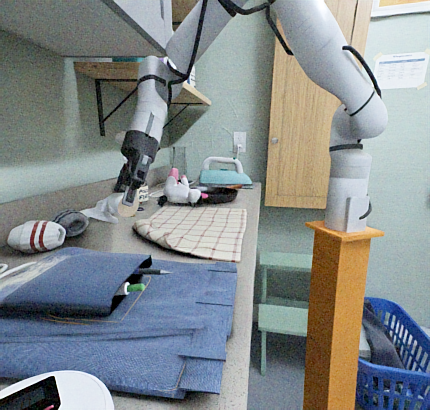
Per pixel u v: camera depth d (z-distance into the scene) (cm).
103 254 46.2
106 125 104.4
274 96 143.0
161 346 31.1
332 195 77.3
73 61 86.8
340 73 62.8
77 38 66.9
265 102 158.0
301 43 60.5
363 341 151.7
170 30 75.4
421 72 144.4
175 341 31.5
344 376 86.0
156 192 129.0
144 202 109.5
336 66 62.0
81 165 91.3
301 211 167.3
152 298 39.5
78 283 36.9
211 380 27.2
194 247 63.6
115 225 80.0
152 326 33.6
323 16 58.3
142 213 93.2
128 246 64.5
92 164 96.9
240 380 29.5
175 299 38.7
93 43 69.7
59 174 82.2
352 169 73.1
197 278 45.0
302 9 58.7
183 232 74.1
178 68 65.7
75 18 56.2
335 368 84.0
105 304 34.1
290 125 145.4
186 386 26.7
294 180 150.7
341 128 73.9
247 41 153.4
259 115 159.9
